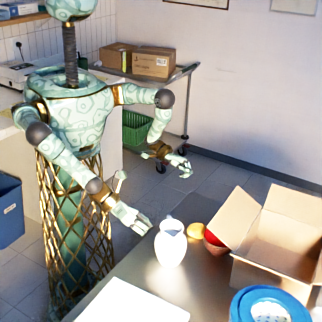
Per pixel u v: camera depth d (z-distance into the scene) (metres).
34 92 1.332
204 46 3.213
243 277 1.168
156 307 1.092
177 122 3.679
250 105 3.210
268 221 1.348
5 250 2.513
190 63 3.347
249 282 1.165
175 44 3.349
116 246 2.580
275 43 2.898
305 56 2.822
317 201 1.296
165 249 1.215
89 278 2.100
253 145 3.348
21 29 2.720
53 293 1.979
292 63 2.891
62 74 1.401
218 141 3.522
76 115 1.307
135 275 1.238
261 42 2.950
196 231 1.386
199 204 1.575
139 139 3.481
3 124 2.103
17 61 2.603
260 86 3.097
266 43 2.933
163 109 1.318
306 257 1.326
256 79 3.091
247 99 3.202
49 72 1.499
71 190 1.680
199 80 3.368
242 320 0.831
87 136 1.374
